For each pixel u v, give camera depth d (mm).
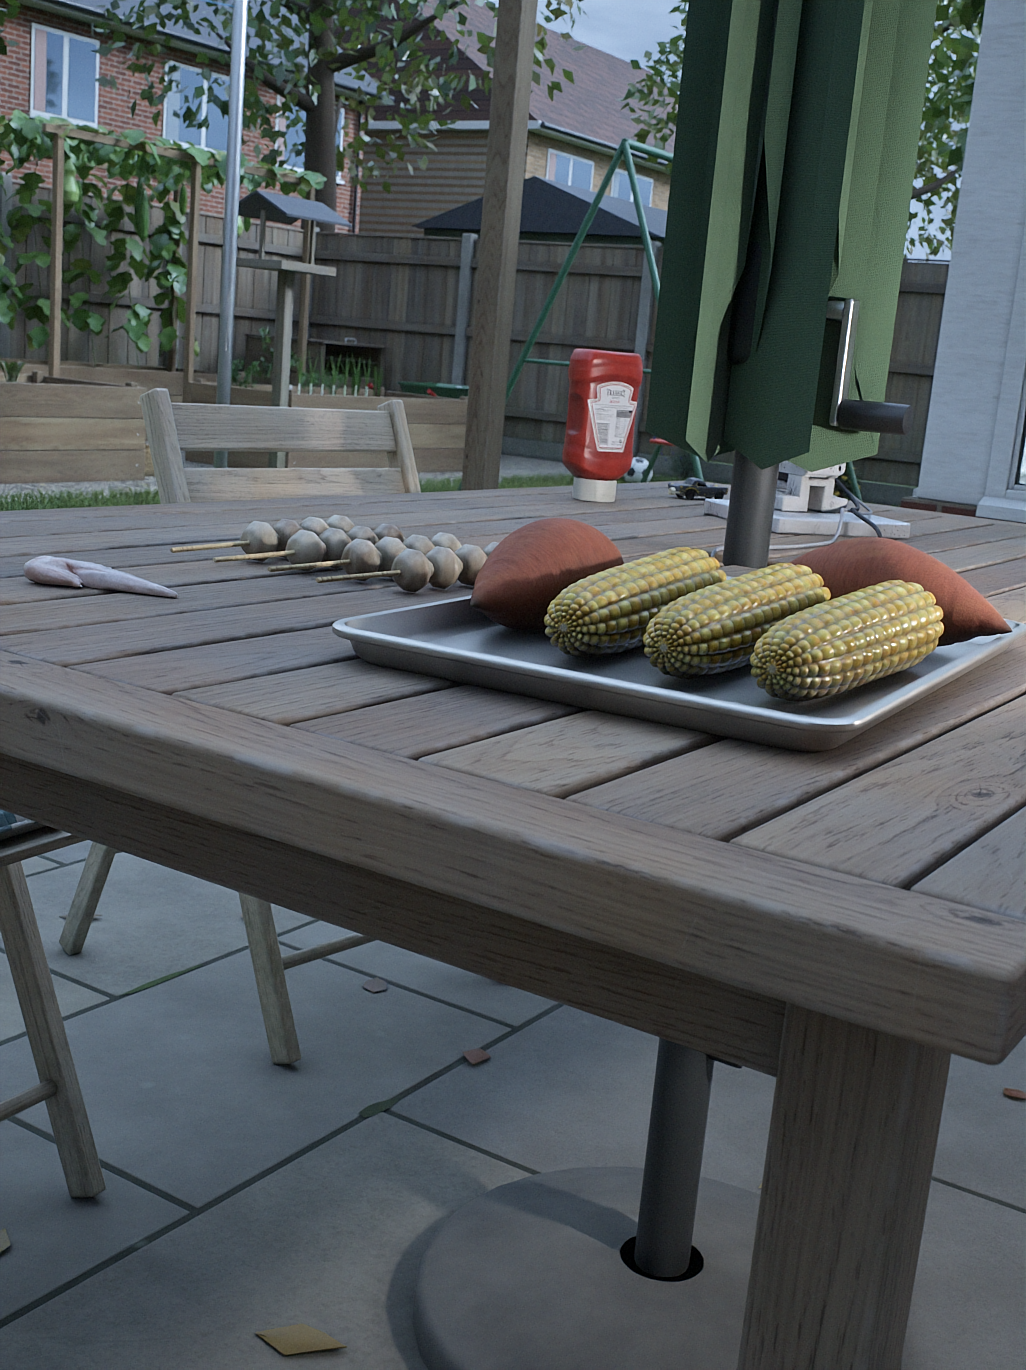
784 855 515
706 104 1249
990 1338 1484
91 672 690
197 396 10029
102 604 853
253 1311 1430
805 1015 545
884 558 909
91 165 11380
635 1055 2031
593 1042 2059
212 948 2259
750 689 769
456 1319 1373
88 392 8258
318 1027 2032
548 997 623
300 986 2154
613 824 530
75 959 2177
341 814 552
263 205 7464
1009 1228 1685
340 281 14287
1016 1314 1527
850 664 735
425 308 13802
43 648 726
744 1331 578
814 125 1170
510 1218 1524
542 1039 2055
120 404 8459
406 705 679
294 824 565
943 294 11280
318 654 771
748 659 802
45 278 11992
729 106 1174
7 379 8842
